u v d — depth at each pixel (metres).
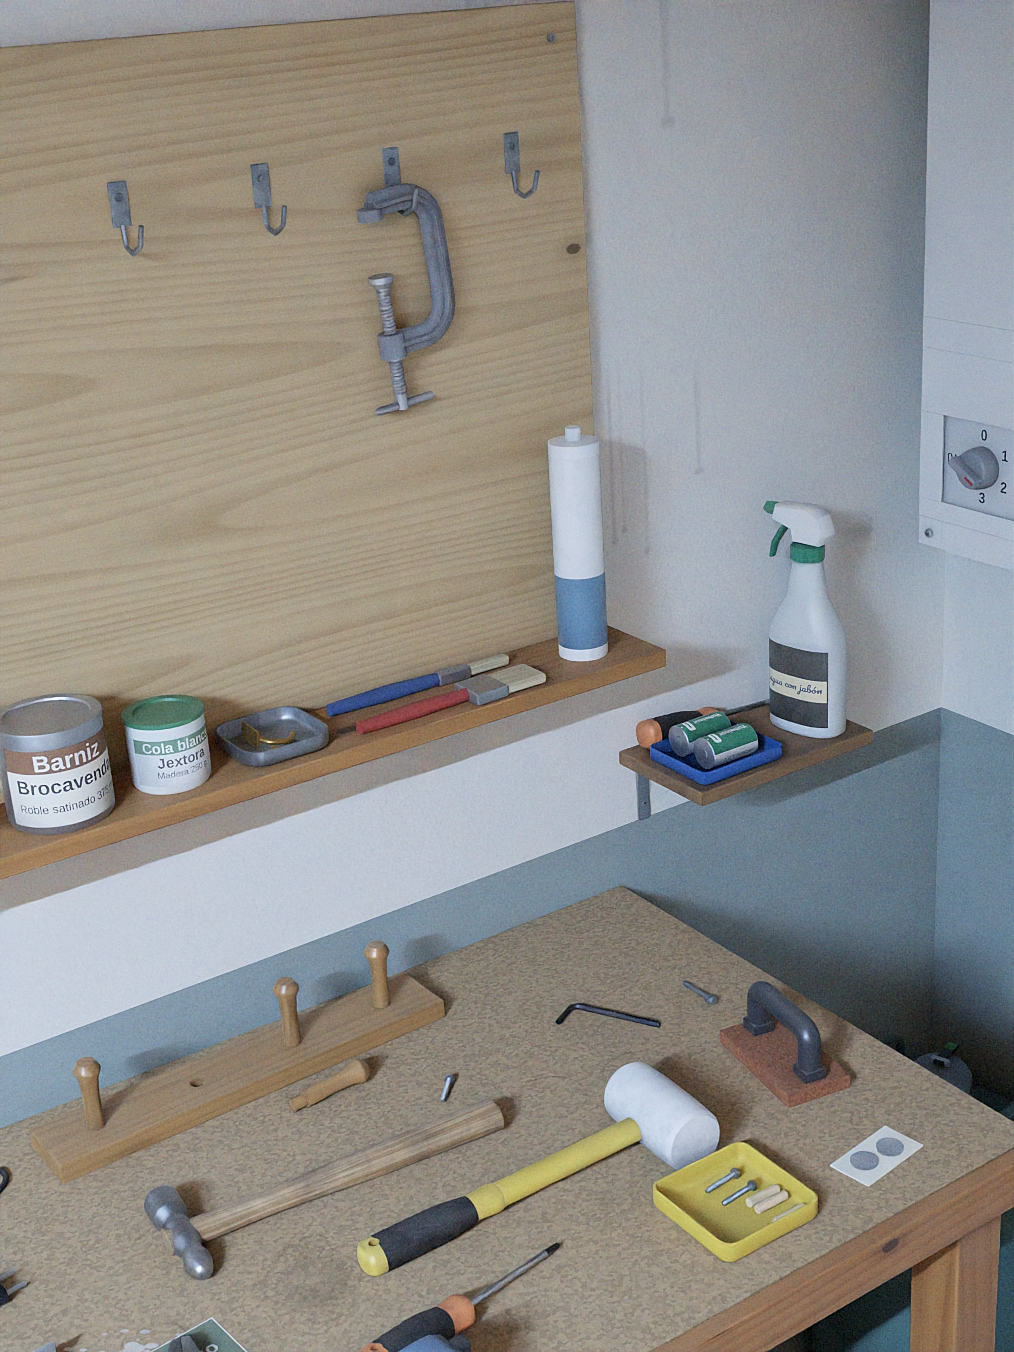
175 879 1.674
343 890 1.786
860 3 1.848
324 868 1.766
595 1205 1.488
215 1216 1.470
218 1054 1.694
